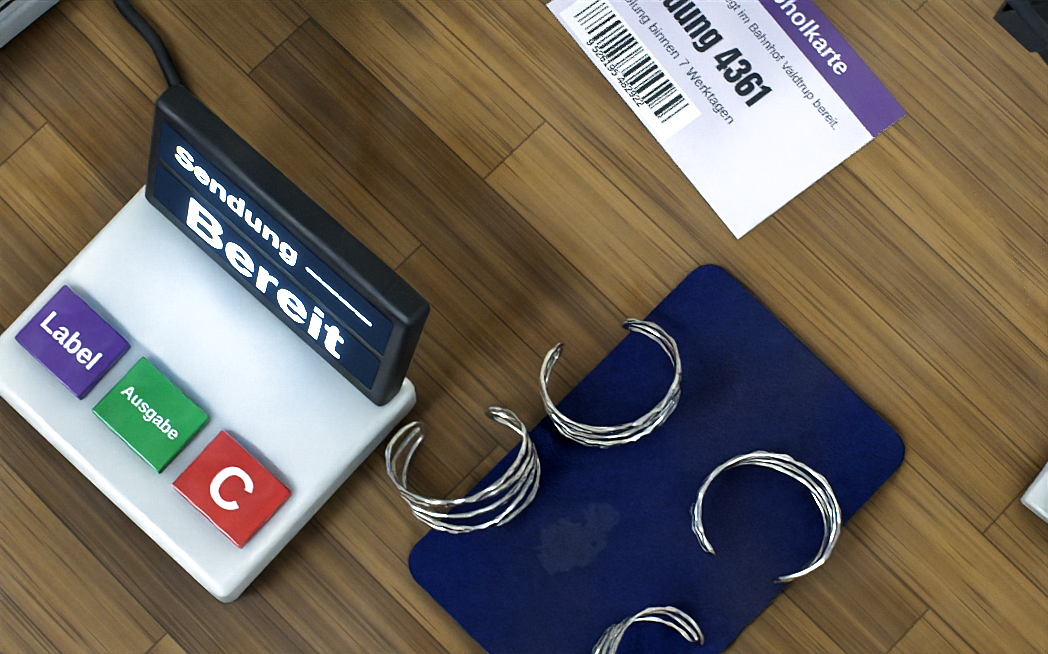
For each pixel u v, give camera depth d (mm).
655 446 974
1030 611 962
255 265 935
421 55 1023
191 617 960
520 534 965
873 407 984
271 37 1024
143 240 967
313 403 950
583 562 962
